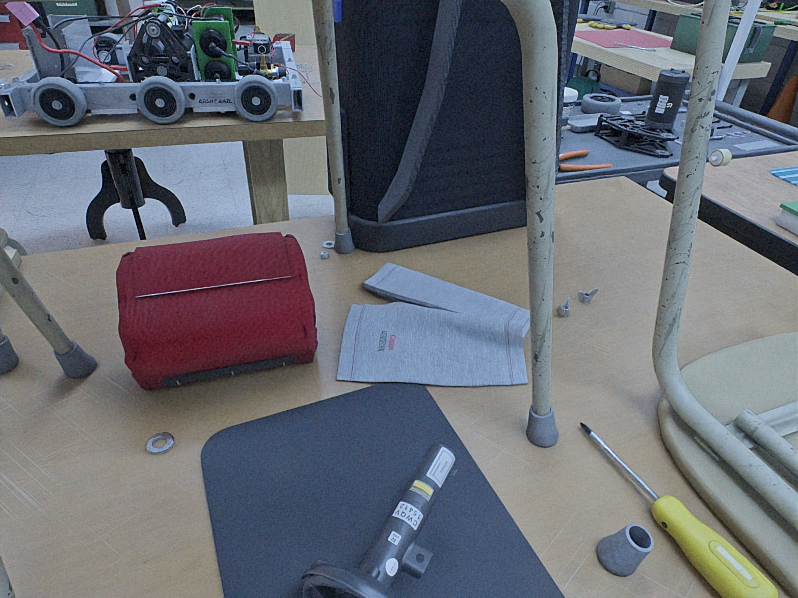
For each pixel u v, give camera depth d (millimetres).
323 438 503
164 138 1210
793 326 684
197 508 443
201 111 1256
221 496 449
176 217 2288
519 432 523
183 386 554
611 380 589
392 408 537
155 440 496
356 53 634
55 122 1162
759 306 717
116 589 388
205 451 485
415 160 660
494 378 577
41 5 1180
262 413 529
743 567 390
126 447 489
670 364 511
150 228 2294
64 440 493
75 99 1145
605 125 1308
